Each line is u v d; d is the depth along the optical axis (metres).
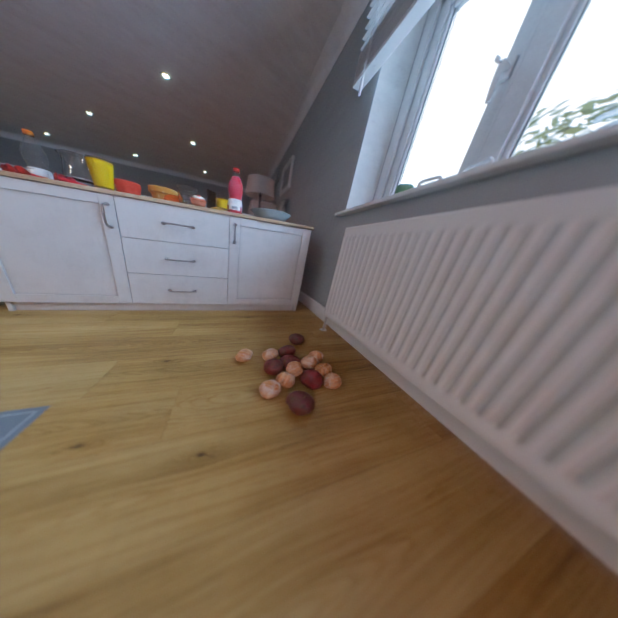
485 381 0.385
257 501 0.345
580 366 0.285
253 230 1.132
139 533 0.292
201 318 1.129
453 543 0.322
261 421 0.505
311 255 1.625
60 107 2.380
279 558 0.284
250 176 2.155
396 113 1.011
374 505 0.360
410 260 0.559
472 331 0.409
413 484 0.402
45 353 0.665
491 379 0.378
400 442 0.494
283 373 0.634
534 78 0.548
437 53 0.854
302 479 0.387
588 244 0.279
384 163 1.096
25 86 2.081
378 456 0.452
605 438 0.262
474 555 0.311
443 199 0.608
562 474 0.294
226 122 2.275
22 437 0.401
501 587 0.283
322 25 1.201
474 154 0.696
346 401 0.613
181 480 0.362
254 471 0.391
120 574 0.255
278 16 1.182
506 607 0.266
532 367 0.327
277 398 0.590
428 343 0.498
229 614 0.236
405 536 0.324
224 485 0.362
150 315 1.083
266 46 1.366
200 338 0.896
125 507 0.317
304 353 0.876
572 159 0.376
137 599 0.239
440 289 0.484
